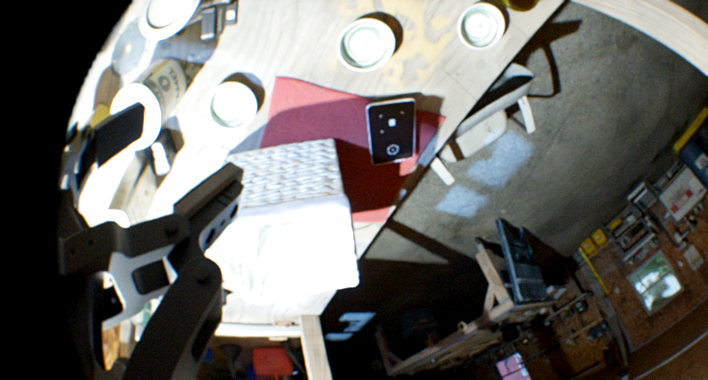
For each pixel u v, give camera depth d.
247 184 0.390
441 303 4.701
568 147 2.413
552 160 2.499
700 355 1.491
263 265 0.543
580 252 5.315
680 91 2.156
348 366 6.752
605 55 1.584
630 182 3.659
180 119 0.330
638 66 1.729
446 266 3.547
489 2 0.373
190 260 0.054
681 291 3.519
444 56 0.450
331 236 0.601
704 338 1.744
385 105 0.477
